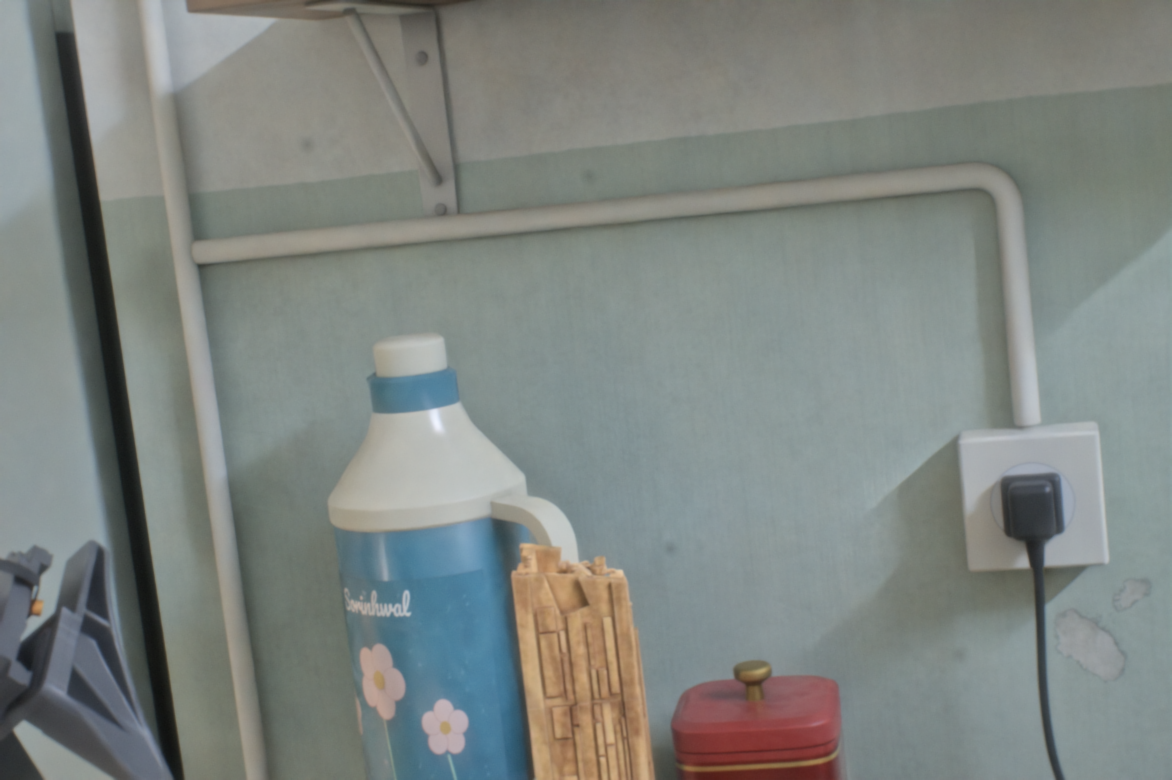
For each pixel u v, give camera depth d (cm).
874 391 125.1
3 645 82.0
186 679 139.2
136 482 146.5
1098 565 123.7
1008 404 123.4
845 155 123.1
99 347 142.5
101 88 133.5
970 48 120.4
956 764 127.8
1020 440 120.2
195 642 138.5
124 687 85.8
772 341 126.0
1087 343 121.7
